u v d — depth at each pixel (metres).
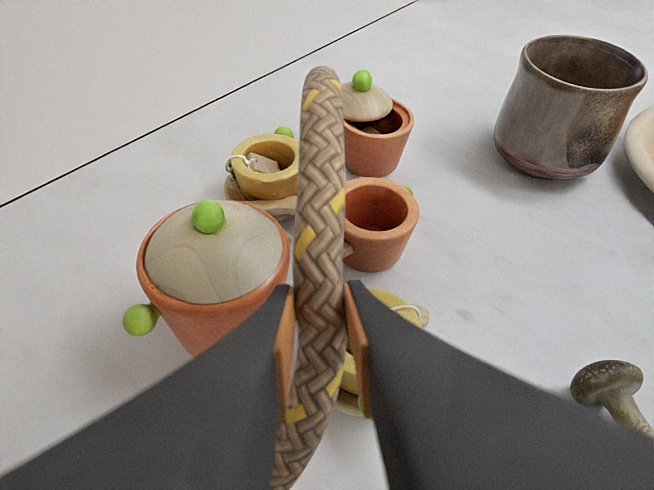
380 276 0.308
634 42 0.549
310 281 0.109
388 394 0.056
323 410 0.115
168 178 0.371
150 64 0.379
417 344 0.070
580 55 0.363
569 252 0.326
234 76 0.452
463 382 0.056
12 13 0.291
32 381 0.255
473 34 0.557
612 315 0.291
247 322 0.088
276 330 0.083
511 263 0.318
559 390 0.257
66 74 0.334
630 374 0.229
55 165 0.362
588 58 0.362
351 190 0.305
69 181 0.366
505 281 0.307
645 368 0.267
